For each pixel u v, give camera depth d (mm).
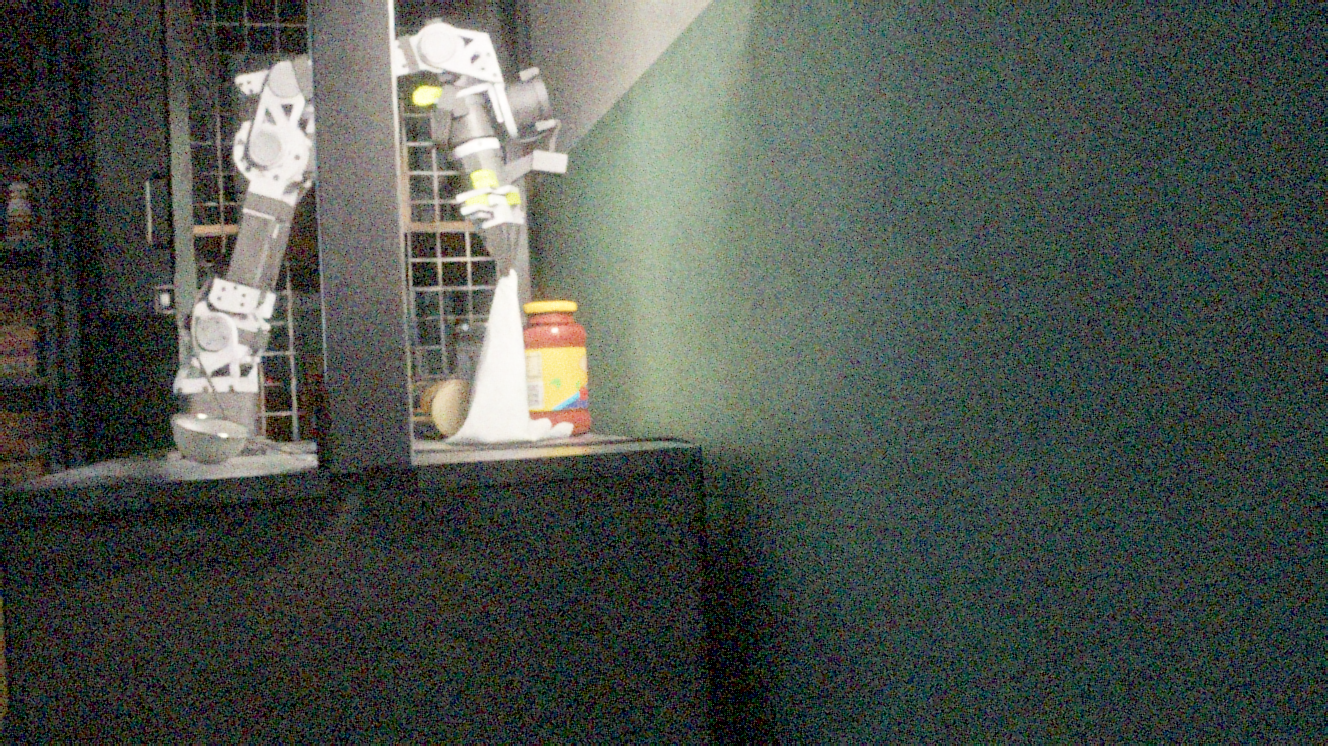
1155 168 530
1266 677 479
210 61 2813
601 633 1036
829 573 907
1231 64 482
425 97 1409
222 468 1087
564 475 1020
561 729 1023
